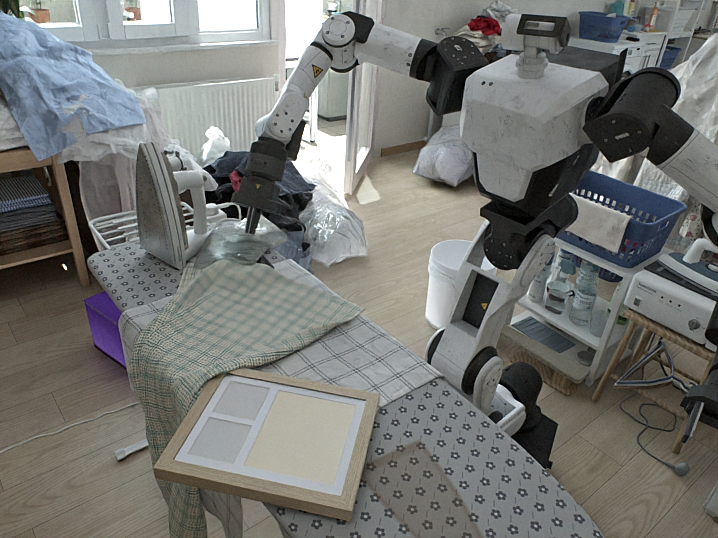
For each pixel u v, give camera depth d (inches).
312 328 42.55
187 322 43.32
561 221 55.93
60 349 92.89
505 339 103.08
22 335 95.33
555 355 93.07
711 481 78.00
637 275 78.67
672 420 87.80
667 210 88.26
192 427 32.96
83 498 69.48
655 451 82.07
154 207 47.47
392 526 29.77
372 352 41.97
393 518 30.18
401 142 187.42
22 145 91.31
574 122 42.81
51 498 69.20
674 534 70.46
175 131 131.33
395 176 169.79
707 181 40.21
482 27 167.82
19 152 90.73
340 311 46.04
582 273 98.64
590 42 208.62
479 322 57.80
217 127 137.58
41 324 98.19
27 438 76.82
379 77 169.16
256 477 30.45
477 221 146.05
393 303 110.86
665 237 86.99
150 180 46.23
